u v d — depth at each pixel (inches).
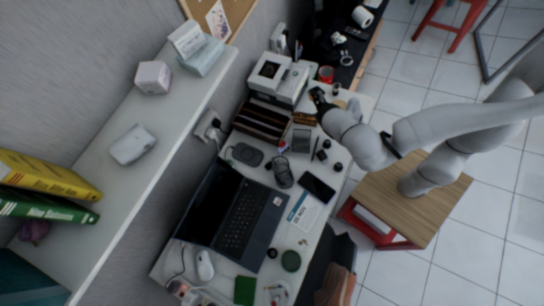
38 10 17.97
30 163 18.51
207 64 24.84
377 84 79.32
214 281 37.84
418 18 86.28
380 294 58.28
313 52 57.17
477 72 75.25
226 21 35.40
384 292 58.30
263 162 43.91
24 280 18.23
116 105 25.50
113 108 25.33
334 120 25.18
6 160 16.52
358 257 61.81
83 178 22.94
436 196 40.25
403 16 87.70
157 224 39.25
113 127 24.68
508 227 59.45
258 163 43.55
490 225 60.09
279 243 38.35
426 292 57.12
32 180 16.71
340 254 41.59
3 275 17.88
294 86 43.19
